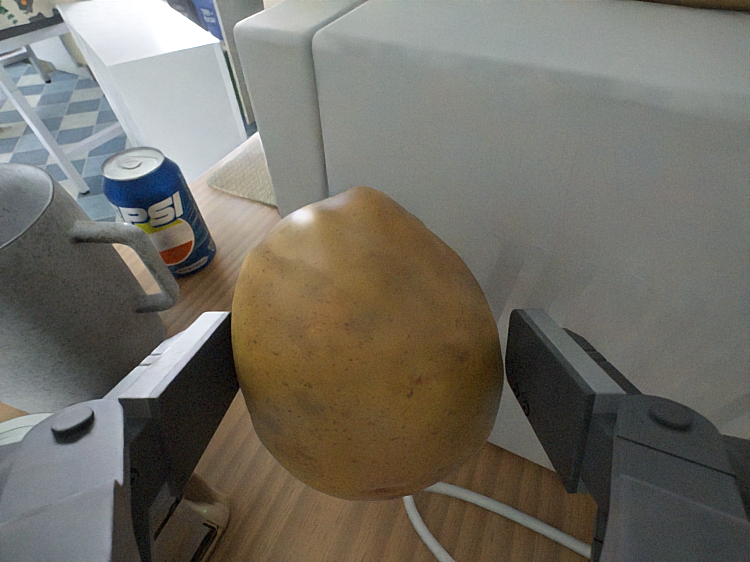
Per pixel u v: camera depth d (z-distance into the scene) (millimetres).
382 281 76
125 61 1150
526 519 246
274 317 77
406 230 91
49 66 2944
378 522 251
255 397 82
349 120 133
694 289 122
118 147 2249
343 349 71
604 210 116
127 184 304
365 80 120
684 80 93
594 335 152
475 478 268
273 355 76
